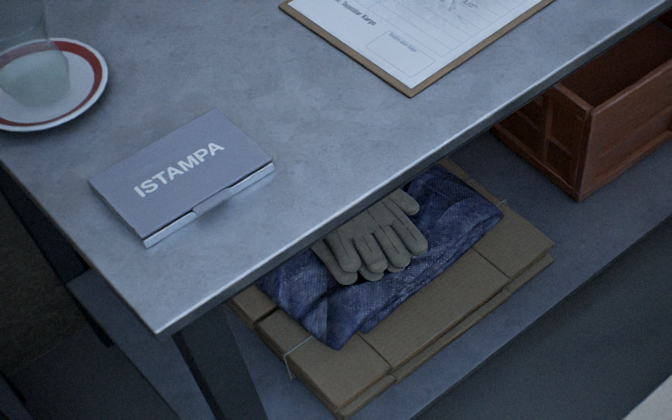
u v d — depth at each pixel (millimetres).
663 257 1686
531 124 1460
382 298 1261
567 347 1582
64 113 764
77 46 803
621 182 1514
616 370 1556
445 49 813
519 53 816
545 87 807
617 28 834
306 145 756
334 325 1252
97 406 1524
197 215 712
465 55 809
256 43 826
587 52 819
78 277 1415
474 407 1519
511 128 1529
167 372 1321
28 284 1450
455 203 1346
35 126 748
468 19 835
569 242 1446
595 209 1483
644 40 1689
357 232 1285
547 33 830
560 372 1554
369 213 1306
